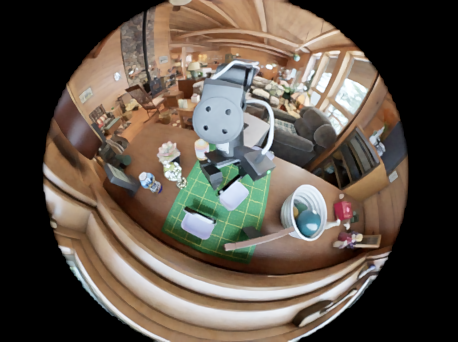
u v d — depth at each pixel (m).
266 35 1.155
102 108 1.234
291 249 0.261
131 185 0.265
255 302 0.076
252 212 0.324
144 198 0.301
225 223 0.299
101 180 0.317
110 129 1.354
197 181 0.358
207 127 0.120
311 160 1.337
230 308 0.058
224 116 0.102
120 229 0.108
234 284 0.102
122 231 0.107
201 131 0.115
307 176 0.430
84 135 0.095
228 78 0.127
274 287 0.093
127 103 2.164
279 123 1.384
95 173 0.296
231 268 0.228
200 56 6.282
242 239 0.277
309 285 0.077
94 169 0.328
